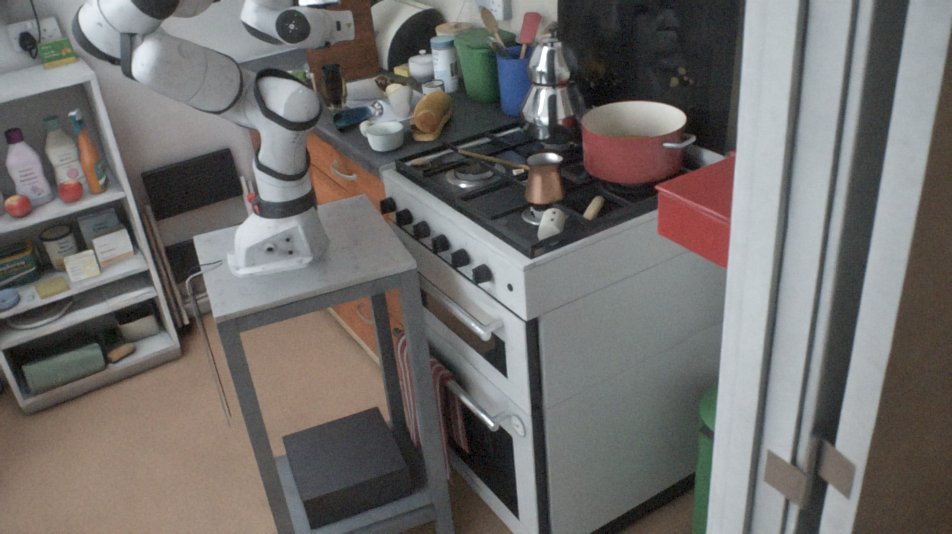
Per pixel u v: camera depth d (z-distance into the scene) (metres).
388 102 2.463
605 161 1.783
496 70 2.326
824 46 0.693
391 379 2.327
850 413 0.811
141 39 1.453
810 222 0.770
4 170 2.715
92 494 2.476
